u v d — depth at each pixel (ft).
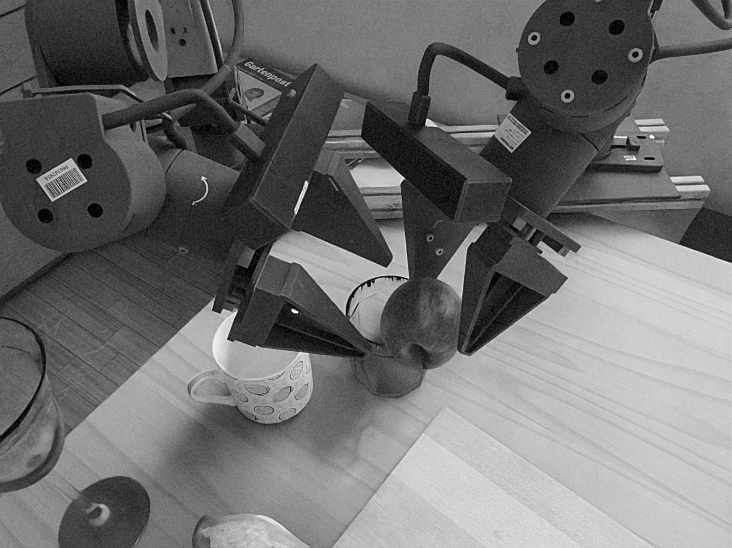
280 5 4.727
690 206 2.253
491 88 4.102
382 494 1.507
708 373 1.750
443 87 4.335
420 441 1.607
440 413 1.665
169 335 4.906
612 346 1.827
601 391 1.717
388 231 2.223
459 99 4.324
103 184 0.825
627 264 2.071
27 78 4.377
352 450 1.608
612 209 2.256
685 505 1.481
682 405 1.678
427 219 1.309
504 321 1.230
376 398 1.720
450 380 1.756
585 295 1.976
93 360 4.748
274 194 0.862
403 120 1.089
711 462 1.558
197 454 1.611
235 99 1.995
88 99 0.798
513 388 1.731
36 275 5.394
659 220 3.381
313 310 1.046
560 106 0.856
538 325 1.892
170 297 5.204
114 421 1.689
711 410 1.664
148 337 4.897
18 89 4.352
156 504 1.518
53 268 5.496
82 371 4.676
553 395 1.711
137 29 0.997
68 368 4.699
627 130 2.447
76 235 0.837
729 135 3.388
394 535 1.436
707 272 2.034
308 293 1.042
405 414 1.681
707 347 1.815
